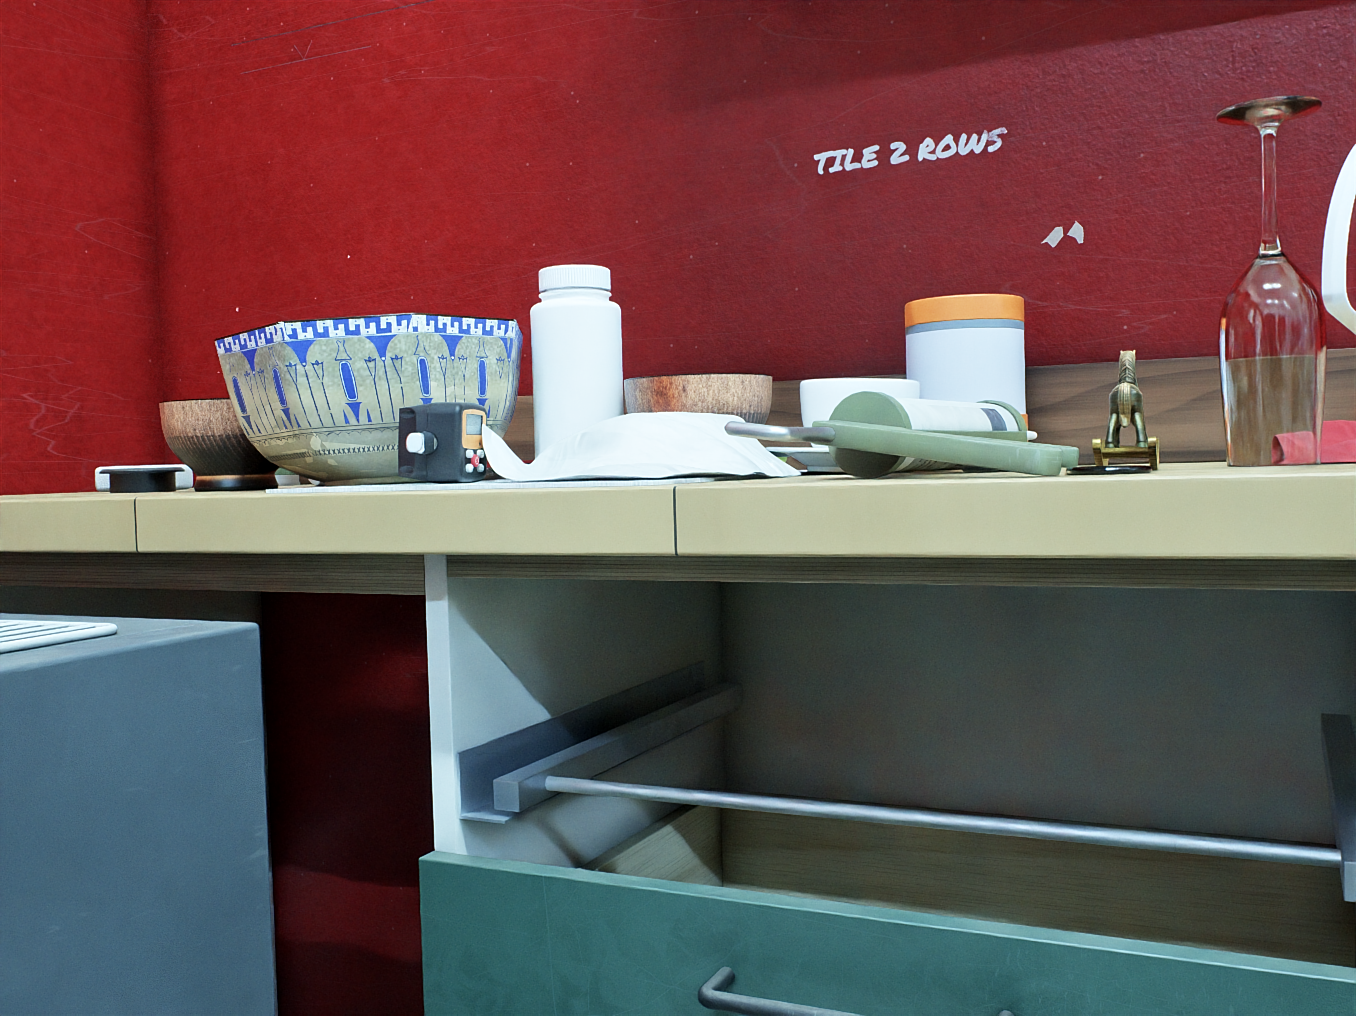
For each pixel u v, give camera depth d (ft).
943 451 2.244
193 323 5.238
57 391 4.870
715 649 4.020
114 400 5.108
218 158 5.142
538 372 3.363
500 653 2.914
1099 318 3.710
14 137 4.717
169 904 2.406
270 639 5.130
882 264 3.982
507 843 2.930
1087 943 2.133
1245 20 3.512
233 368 3.103
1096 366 3.651
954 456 2.227
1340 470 1.967
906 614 3.804
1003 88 3.800
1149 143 3.632
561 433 3.324
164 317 5.306
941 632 3.761
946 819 2.436
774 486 2.241
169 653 2.414
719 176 4.206
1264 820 3.405
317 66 4.906
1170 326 3.628
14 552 3.316
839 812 2.526
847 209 4.023
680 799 2.677
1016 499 2.060
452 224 4.668
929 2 3.884
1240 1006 2.023
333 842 5.033
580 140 4.424
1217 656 3.438
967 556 2.103
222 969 2.524
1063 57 3.723
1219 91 3.548
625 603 3.472
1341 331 3.443
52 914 2.178
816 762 3.947
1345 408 3.383
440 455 2.785
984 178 3.835
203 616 4.842
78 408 4.954
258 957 2.613
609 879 2.534
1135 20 3.634
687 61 4.238
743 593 4.028
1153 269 3.641
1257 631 3.393
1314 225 3.461
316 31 4.901
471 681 2.808
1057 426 3.704
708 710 3.625
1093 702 3.582
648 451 2.832
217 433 3.439
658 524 2.341
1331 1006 1.967
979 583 2.239
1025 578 2.205
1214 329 3.579
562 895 2.560
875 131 3.973
